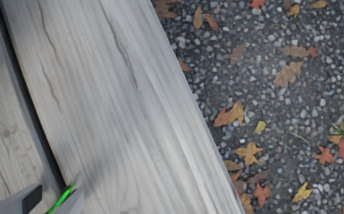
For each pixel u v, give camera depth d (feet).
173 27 3.650
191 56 3.632
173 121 0.848
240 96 3.582
